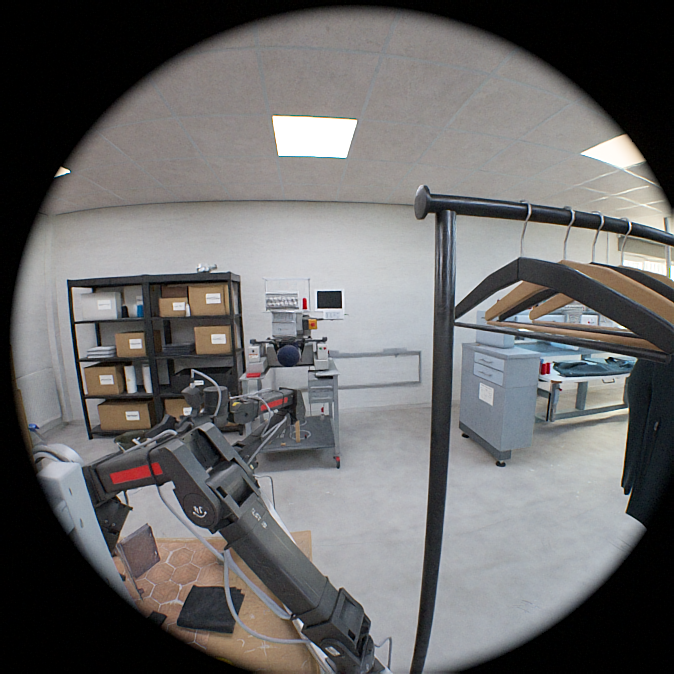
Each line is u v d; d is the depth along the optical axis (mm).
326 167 2597
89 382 2972
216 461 414
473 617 1210
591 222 411
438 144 2180
